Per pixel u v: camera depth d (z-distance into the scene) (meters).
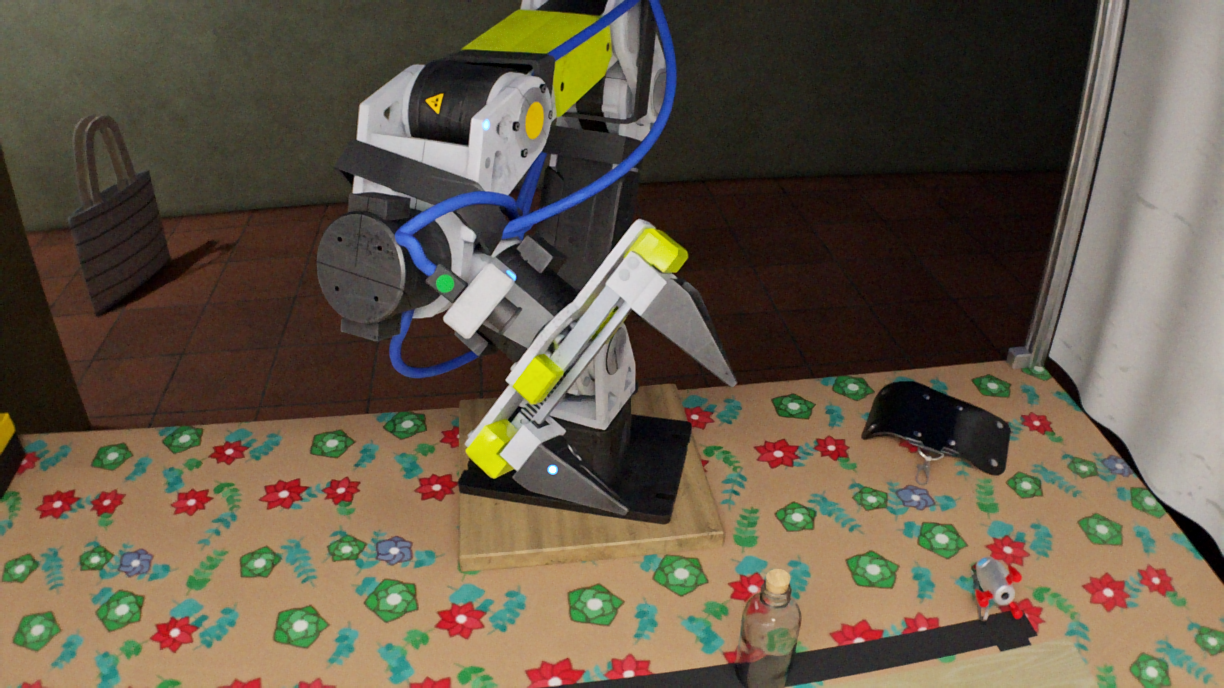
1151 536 0.705
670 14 3.261
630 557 0.710
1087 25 3.465
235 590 0.670
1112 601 0.647
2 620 0.622
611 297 0.487
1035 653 0.608
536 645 0.634
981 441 0.811
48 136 3.138
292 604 0.661
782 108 3.512
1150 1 0.710
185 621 0.639
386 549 0.715
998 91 3.582
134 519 0.734
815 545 0.718
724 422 0.860
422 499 0.767
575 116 0.655
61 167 3.211
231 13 3.029
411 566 0.699
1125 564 0.680
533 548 0.693
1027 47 3.491
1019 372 0.927
